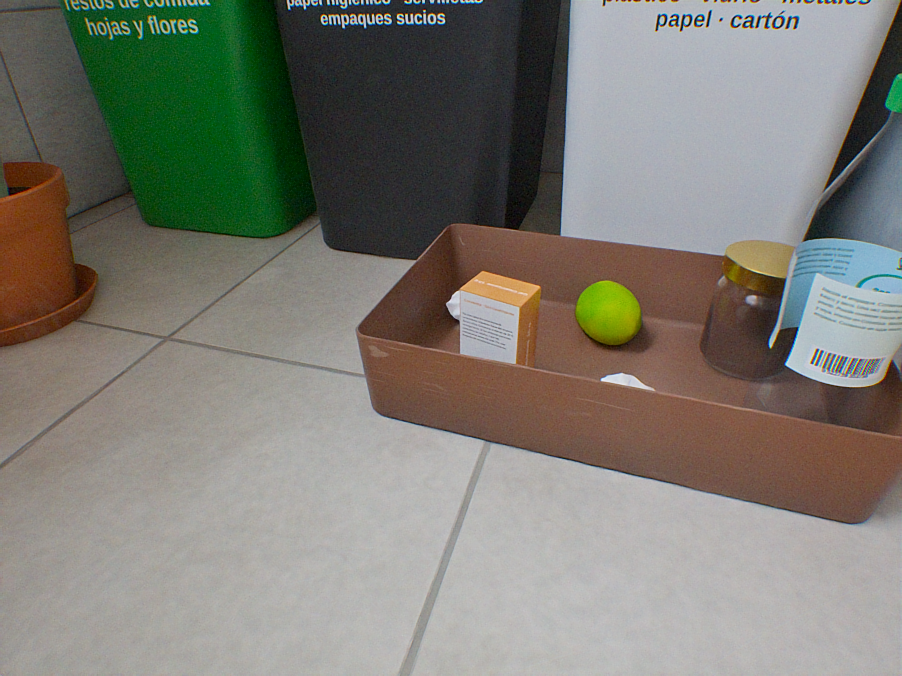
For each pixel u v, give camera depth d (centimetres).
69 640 25.7
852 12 37.5
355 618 26.6
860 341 26.9
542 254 49.2
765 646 24.9
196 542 30.4
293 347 46.6
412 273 43.4
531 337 36.2
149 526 31.3
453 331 47.4
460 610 26.8
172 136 61.4
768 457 29.5
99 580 28.4
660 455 32.0
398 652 25.2
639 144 46.7
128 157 65.0
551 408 32.9
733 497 32.2
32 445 37.0
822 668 24.0
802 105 41.5
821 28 38.5
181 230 69.4
